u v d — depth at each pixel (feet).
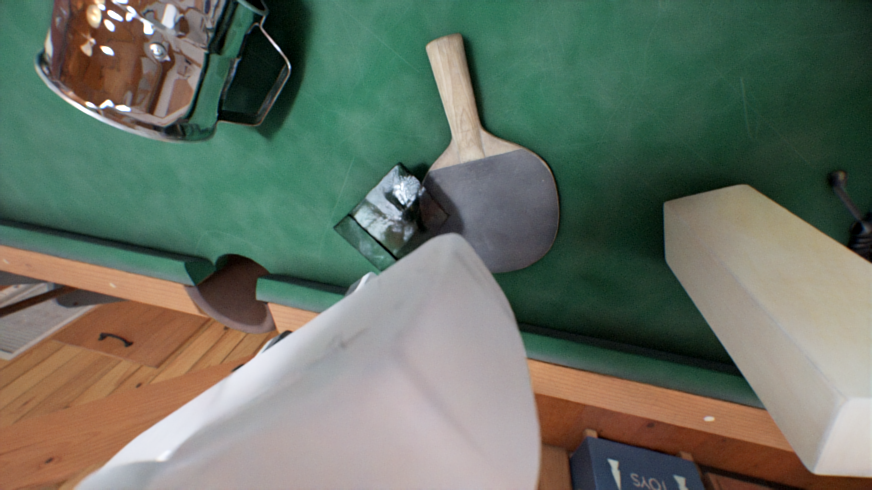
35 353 4.880
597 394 1.398
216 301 1.744
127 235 1.718
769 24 0.733
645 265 1.155
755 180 0.922
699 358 1.352
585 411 5.867
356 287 0.514
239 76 1.075
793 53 0.752
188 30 0.706
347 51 0.958
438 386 0.170
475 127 0.937
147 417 4.170
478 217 1.146
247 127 1.180
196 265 1.613
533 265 1.260
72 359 4.836
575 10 0.792
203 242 1.615
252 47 1.011
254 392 0.303
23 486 3.496
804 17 0.715
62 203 1.680
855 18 0.699
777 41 0.746
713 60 0.790
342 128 1.103
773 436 1.310
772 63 0.770
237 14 0.744
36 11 1.097
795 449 0.606
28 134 1.443
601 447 5.904
